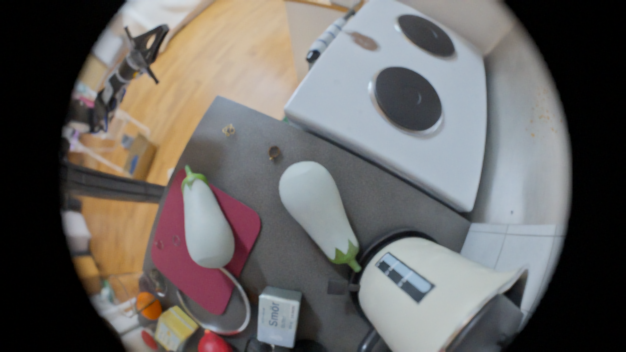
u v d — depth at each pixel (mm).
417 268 158
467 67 322
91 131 233
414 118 282
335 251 232
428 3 343
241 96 1333
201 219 221
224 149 311
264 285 270
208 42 1493
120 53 1690
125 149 1306
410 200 289
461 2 261
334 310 260
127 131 1345
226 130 317
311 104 302
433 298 109
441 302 99
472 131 290
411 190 292
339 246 231
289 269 275
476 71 321
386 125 293
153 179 1237
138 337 193
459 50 333
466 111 298
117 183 298
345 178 298
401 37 334
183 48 1511
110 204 1205
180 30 1611
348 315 258
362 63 317
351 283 248
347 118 296
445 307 92
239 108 324
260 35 1465
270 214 290
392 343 118
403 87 296
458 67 321
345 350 242
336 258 233
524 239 133
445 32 332
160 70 1470
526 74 169
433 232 278
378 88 293
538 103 143
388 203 289
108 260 1088
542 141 136
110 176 275
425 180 278
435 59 323
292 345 211
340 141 312
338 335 250
